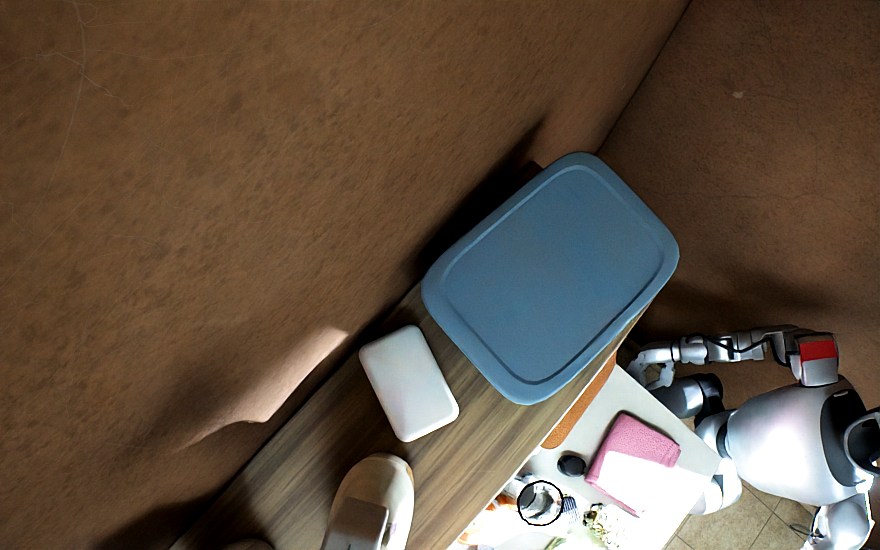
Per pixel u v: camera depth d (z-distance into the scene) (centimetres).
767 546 170.0
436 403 46.3
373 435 48.3
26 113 8.4
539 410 49.5
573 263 42.7
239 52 12.4
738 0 65.5
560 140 64.3
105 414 18.9
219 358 25.4
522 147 48.9
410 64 20.4
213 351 24.2
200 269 18.3
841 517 69.4
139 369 19.1
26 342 12.4
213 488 43.7
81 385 16.2
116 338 16.4
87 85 9.3
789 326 96.0
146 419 22.6
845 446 66.7
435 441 48.4
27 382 13.4
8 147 8.5
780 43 65.5
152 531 36.5
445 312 41.0
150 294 16.6
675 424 96.4
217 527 45.1
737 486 110.3
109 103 10.1
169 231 15.2
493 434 48.7
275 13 12.4
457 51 22.9
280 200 19.8
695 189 104.5
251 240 20.1
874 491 129.4
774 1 61.2
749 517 173.1
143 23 9.4
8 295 10.8
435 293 41.4
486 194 50.8
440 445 48.3
